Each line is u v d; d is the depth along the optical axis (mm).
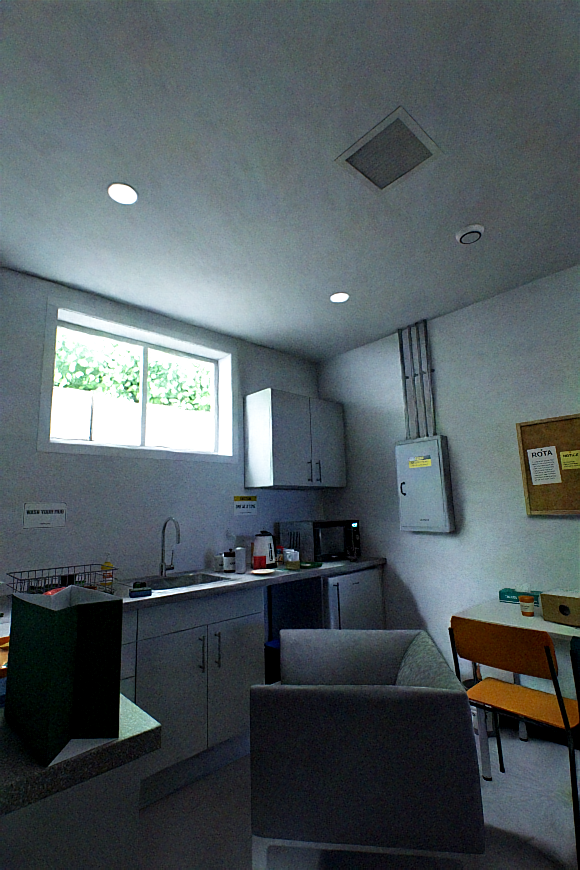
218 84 1340
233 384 3211
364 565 2992
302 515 3519
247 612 2323
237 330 3170
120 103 1393
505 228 2084
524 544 2496
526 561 2480
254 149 1585
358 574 2934
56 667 683
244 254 2233
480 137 1562
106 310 2635
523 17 1180
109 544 2448
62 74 1296
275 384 3525
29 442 2247
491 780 1992
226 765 2173
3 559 2097
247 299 2709
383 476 3268
